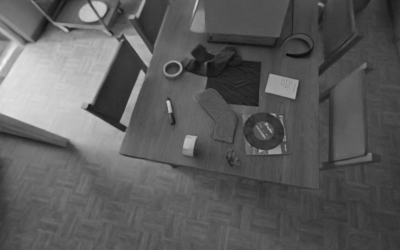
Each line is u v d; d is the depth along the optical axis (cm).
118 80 91.9
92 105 81.5
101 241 142.1
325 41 103.6
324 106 166.6
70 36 216.0
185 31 108.0
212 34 97.9
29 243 145.1
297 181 76.8
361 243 130.8
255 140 82.7
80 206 151.7
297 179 77.0
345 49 90.7
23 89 194.9
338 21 95.2
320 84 174.1
